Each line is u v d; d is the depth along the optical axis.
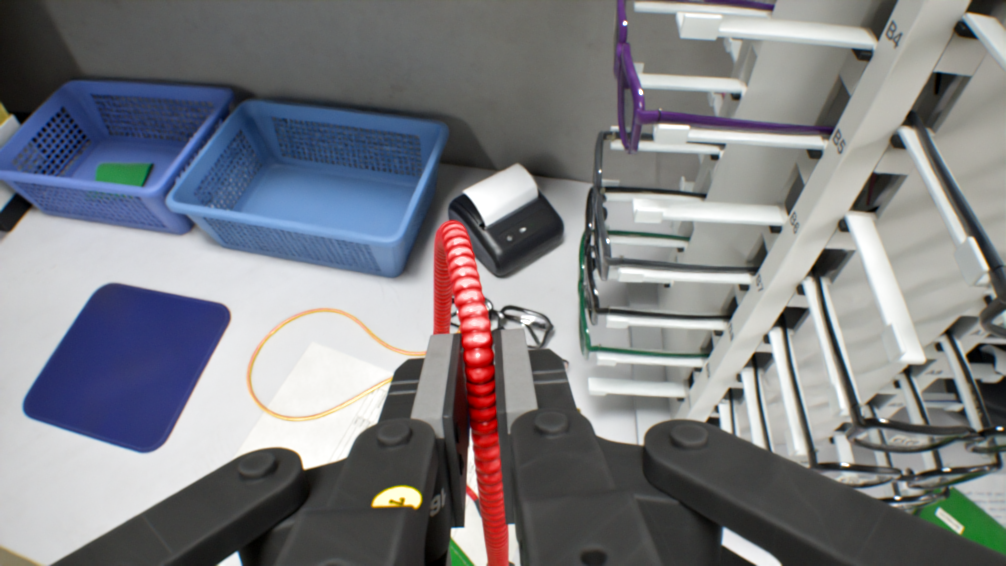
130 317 0.667
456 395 0.100
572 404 0.098
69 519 0.527
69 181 0.663
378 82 0.735
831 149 0.273
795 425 0.344
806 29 0.238
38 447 0.572
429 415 0.090
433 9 0.637
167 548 0.063
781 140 0.281
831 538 0.057
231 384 0.617
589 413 0.591
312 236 0.643
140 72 0.799
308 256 0.694
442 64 0.694
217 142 0.715
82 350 0.640
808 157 0.298
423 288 0.690
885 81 0.227
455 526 0.096
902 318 0.252
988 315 0.195
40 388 0.610
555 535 0.055
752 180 0.380
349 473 0.075
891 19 0.220
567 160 0.774
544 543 0.054
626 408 0.593
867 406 0.475
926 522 0.057
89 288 0.699
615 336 0.645
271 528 0.073
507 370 0.103
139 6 0.704
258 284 0.698
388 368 0.626
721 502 0.066
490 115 0.741
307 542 0.056
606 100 0.686
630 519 0.056
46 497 0.540
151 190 0.648
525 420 0.085
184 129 0.824
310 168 0.814
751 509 0.063
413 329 0.655
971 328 0.365
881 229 0.297
